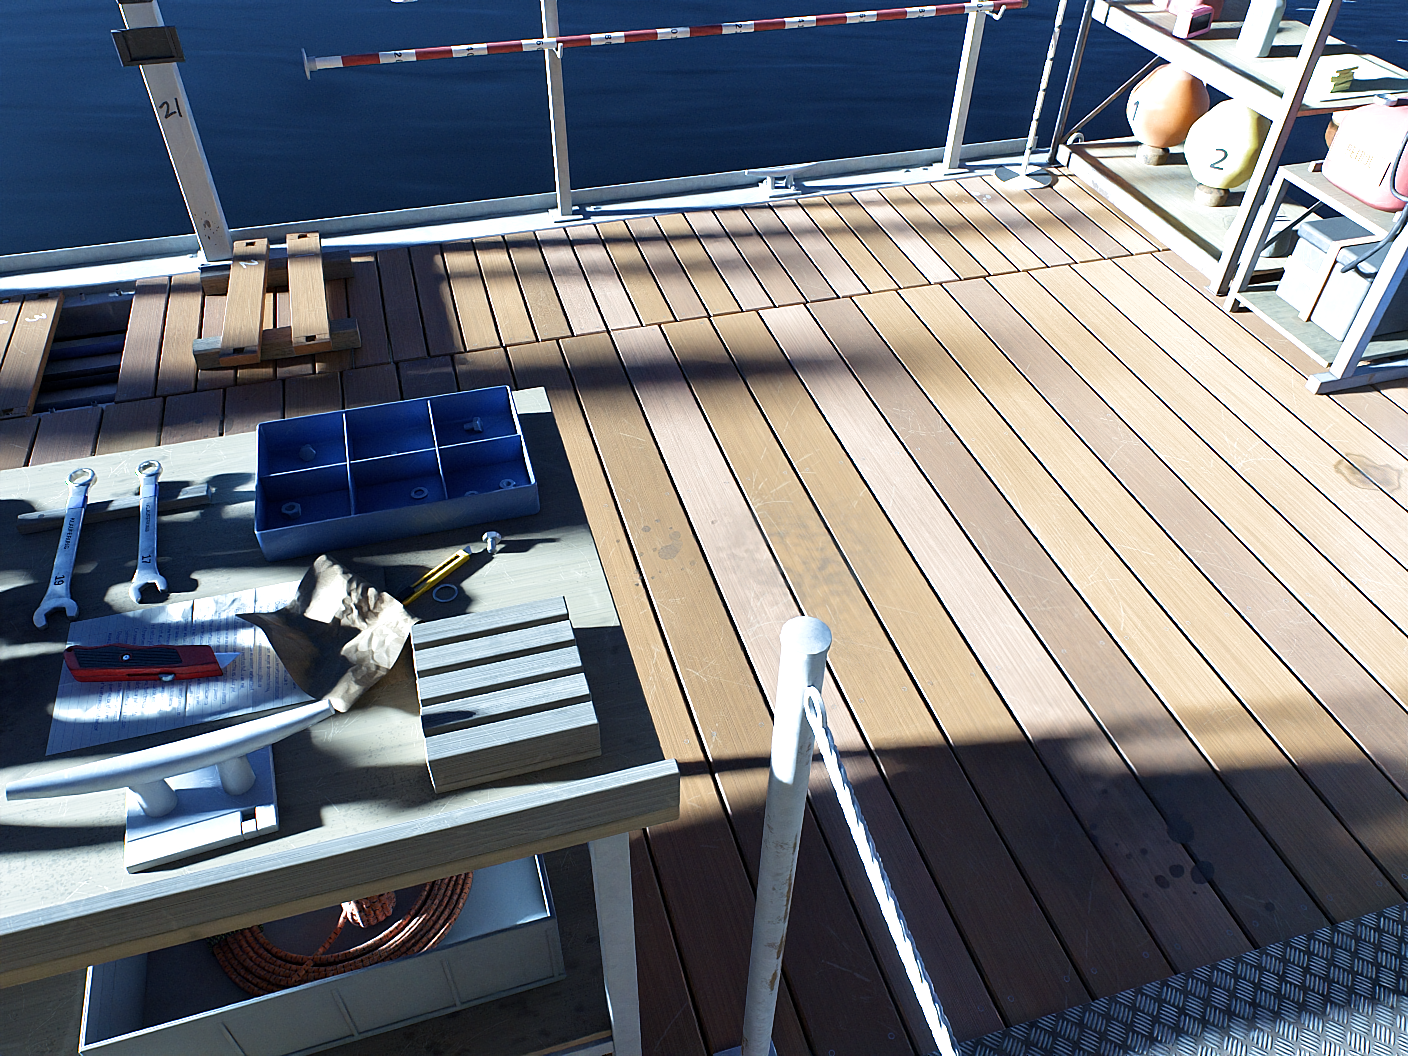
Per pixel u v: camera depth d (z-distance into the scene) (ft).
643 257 10.825
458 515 3.823
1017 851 5.855
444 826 2.780
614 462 8.320
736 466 8.300
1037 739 6.413
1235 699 6.655
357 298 10.103
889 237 11.181
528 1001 4.389
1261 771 6.260
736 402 8.928
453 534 3.846
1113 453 8.481
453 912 4.565
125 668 3.284
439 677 3.148
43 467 4.099
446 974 4.103
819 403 8.936
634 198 11.728
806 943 5.450
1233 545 7.702
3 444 8.402
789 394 9.026
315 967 4.355
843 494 8.070
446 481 4.045
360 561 3.738
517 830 2.875
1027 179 12.159
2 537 3.808
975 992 5.274
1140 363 9.435
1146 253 10.972
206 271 10.053
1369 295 8.601
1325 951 5.430
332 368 9.234
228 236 10.533
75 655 3.320
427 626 3.296
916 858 5.814
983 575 7.444
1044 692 6.680
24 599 3.585
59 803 3.005
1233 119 10.611
